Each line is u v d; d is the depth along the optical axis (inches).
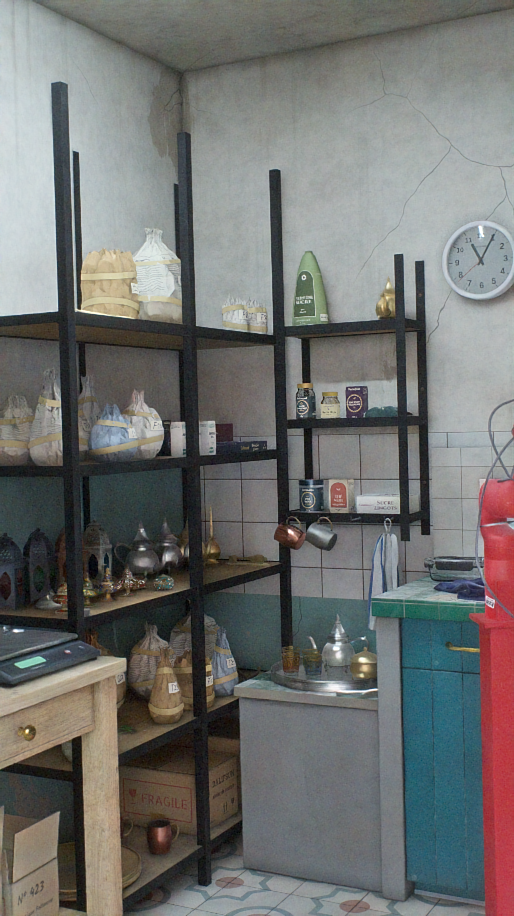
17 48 128.60
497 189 139.35
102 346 142.42
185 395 131.12
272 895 129.31
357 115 147.53
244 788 136.83
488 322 140.47
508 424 139.77
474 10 137.99
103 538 133.27
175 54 151.43
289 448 153.85
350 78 147.80
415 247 144.52
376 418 139.83
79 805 111.61
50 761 115.99
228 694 141.69
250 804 136.53
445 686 123.58
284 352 145.23
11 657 97.12
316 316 145.18
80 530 111.55
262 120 153.96
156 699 129.06
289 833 134.21
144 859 128.58
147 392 151.32
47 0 131.04
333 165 149.35
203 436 139.33
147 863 127.38
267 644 156.51
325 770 131.72
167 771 137.15
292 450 153.65
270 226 150.91
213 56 152.68
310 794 132.73
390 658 126.15
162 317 137.52
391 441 146.98
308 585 153.26
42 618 112.91
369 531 148.86
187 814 135.84
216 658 141.80
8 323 113.56
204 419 159.88
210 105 157.61
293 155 151.99
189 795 135.60
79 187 138.24
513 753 106.17
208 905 127.11
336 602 151.43
